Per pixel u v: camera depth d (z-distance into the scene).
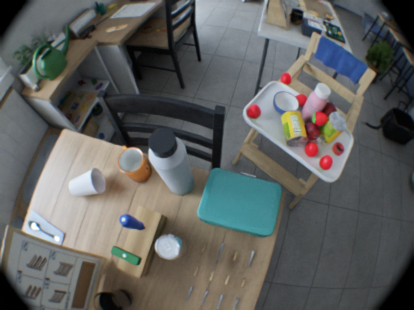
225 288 0.497
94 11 1.171
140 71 1.916
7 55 0.640
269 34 0.988
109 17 1.159
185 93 1.753
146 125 0.754
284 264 1.147
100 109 1.525
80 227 0.582
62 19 0.926
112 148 0.700
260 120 0.727
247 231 0.509
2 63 0.619
